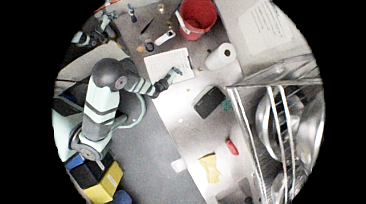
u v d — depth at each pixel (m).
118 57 1.333
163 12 0.748
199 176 0.973
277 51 0.474
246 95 0.442
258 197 1.174
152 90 0.554
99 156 0.392
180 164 1.894
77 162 1.043
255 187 1.136
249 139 0.520
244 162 1.049
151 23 0.744
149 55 0.769
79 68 1.077
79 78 1.285
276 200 0.471
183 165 1.909
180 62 0.815
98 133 0.347
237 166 1.041
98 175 1.182
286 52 0.437
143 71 0.778
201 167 0.962
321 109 0.214
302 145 0.271
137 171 1.768
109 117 0.357
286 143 0.494
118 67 0.287
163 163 1.837
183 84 0.844
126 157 1.706
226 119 0.952
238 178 1.065
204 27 0.765
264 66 0.581
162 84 0.603
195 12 0.716
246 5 0.487
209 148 0.956
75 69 1.044
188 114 0.881
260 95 0.458
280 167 0.597
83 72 1.209
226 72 0.898
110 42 0.966
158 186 1.873
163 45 0.781
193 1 0.619
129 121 1.418
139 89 0.440
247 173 1.080
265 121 0.376
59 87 1.138
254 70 0.659
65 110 0.401
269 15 0.415
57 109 0.365
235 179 1.059
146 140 1.735
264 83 0.267
